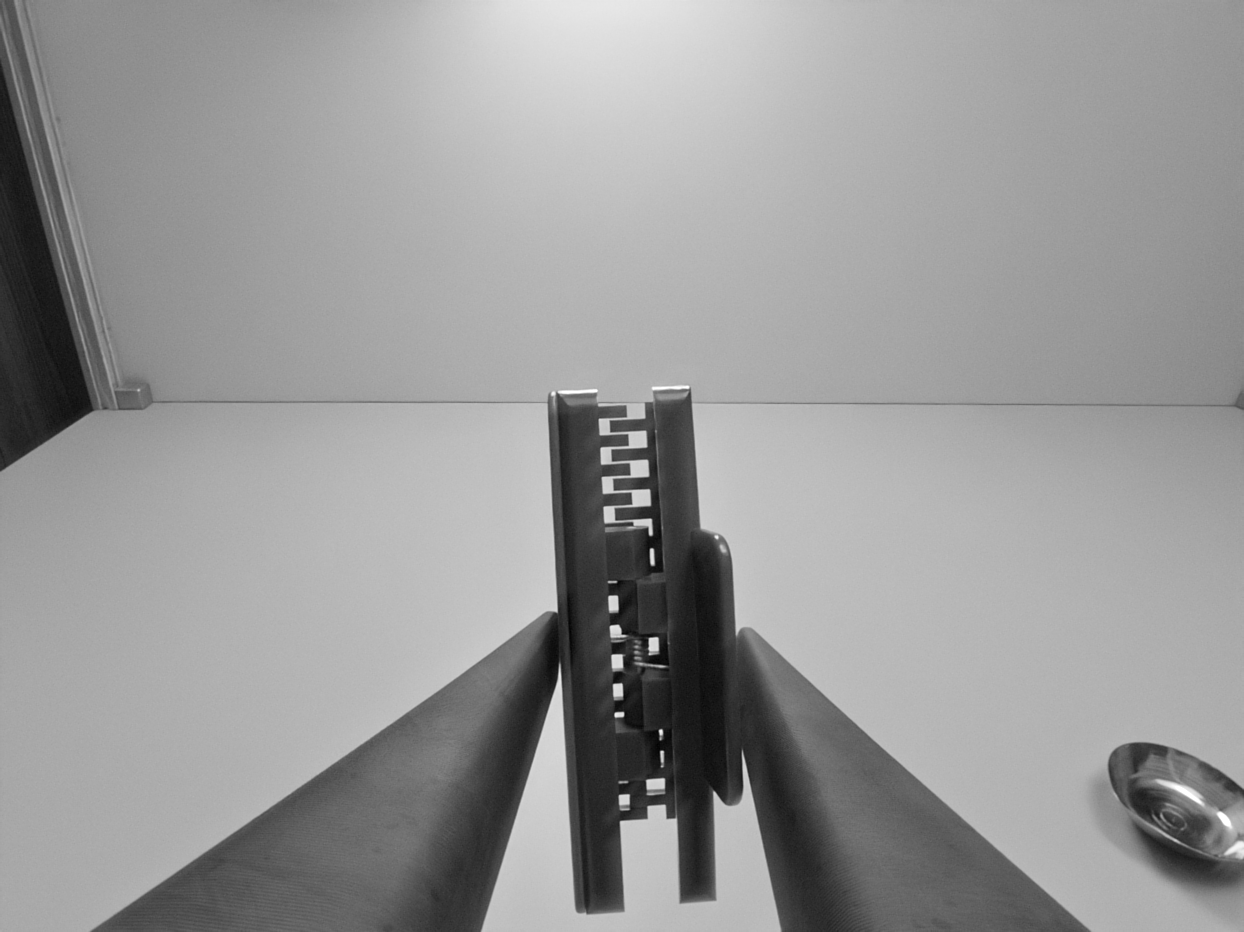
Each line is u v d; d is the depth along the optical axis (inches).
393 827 2.67
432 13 28.87
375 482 27.66
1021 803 15.18
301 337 33.89
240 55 28.66
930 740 16.76
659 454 4.73
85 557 21.97
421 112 30.40
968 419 37.63
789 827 3.16
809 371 37.90
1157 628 21.22
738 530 25.58
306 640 18.98
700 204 33.49
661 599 4.70
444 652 18.84
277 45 28.67
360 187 31.38
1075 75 32.93
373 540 23.77
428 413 34.65
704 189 33.21
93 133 29.17
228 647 18.55
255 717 16.41
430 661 18.49
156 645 18.46
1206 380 41.27
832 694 18.06
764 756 3.82
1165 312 38.97
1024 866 13.79
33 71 27.05
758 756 3.97
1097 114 33.84
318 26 28.57
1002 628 20.92
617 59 30.43
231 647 18.56
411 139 30.80
